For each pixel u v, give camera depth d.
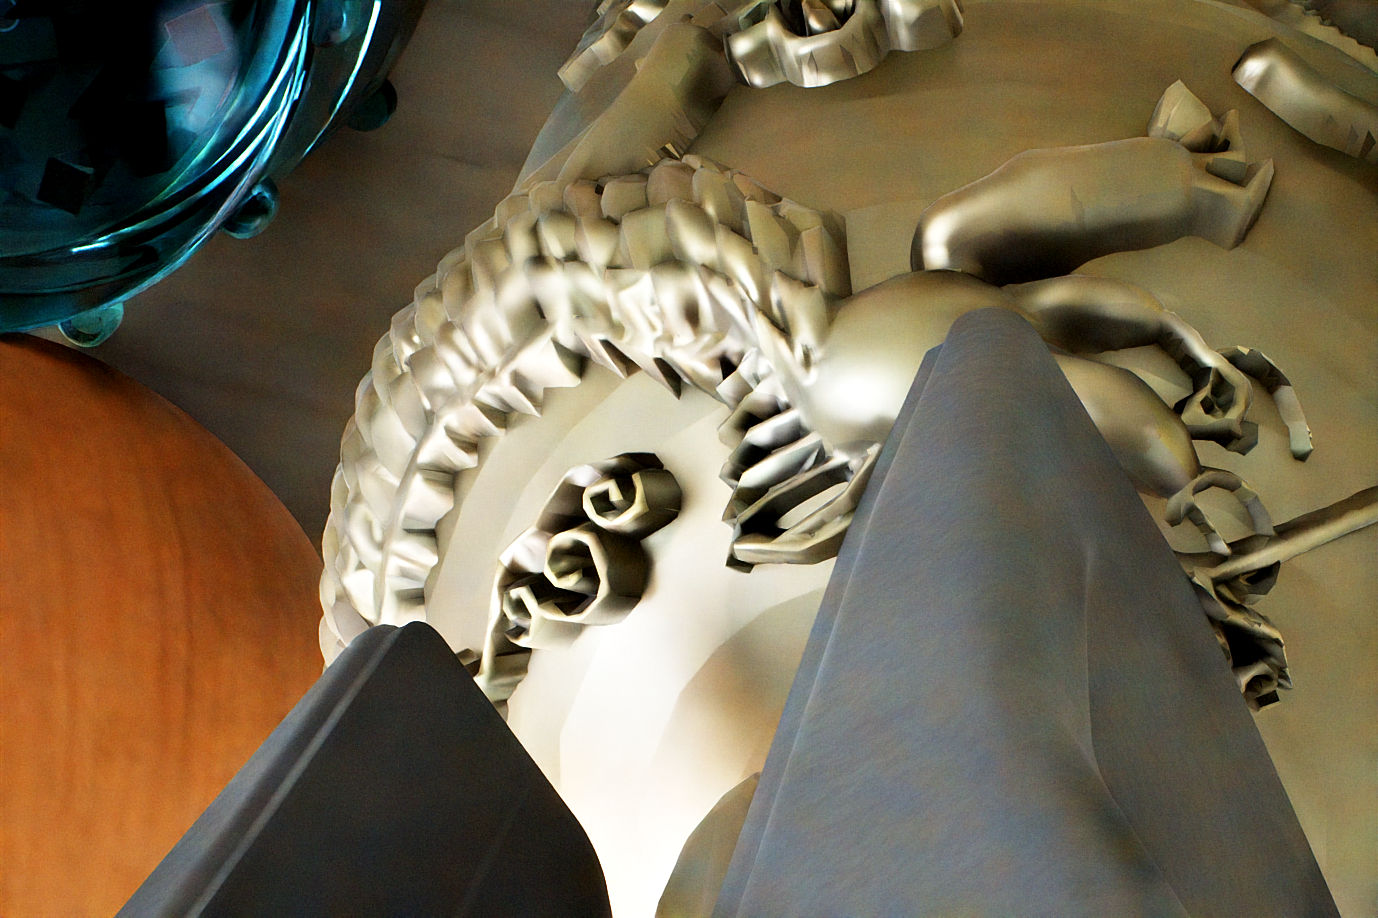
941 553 0.061
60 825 0.156
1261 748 0.077
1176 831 0.065
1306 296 0.093
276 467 0.213
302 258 0.204
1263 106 0.098
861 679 0.057
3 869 0.154
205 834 0.078
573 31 0.192
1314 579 0.092
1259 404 0.092
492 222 0.102
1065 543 0.064
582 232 0.096
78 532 0.163
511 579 0.098
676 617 0.095
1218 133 0.093
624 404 0.097
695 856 0.084
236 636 0.170
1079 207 0.090
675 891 0.083
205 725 0.165
